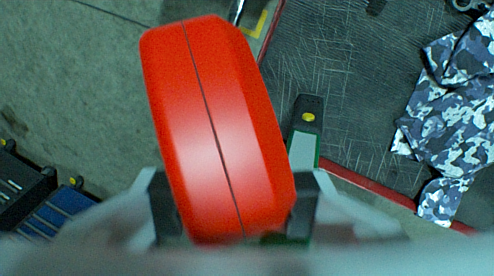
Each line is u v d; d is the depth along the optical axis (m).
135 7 1.301
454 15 0.308
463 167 0.393
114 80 1.579
